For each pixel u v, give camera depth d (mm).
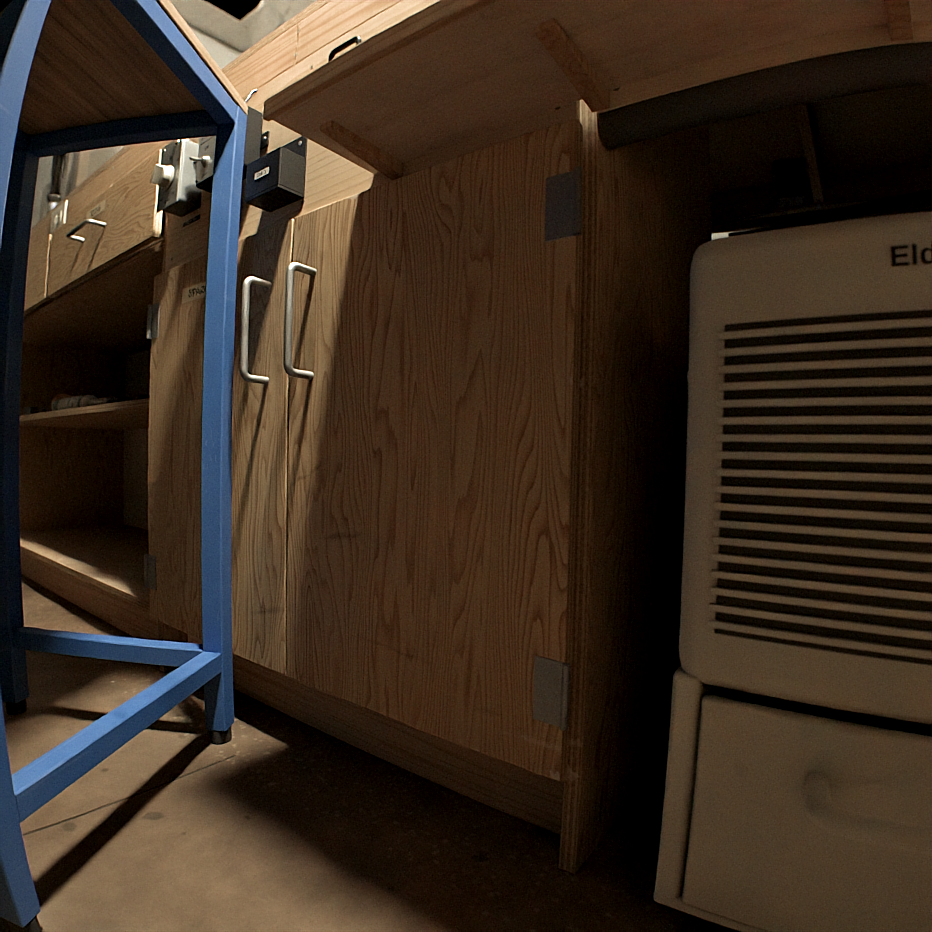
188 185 868
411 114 533
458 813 619
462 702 569
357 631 657
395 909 468
